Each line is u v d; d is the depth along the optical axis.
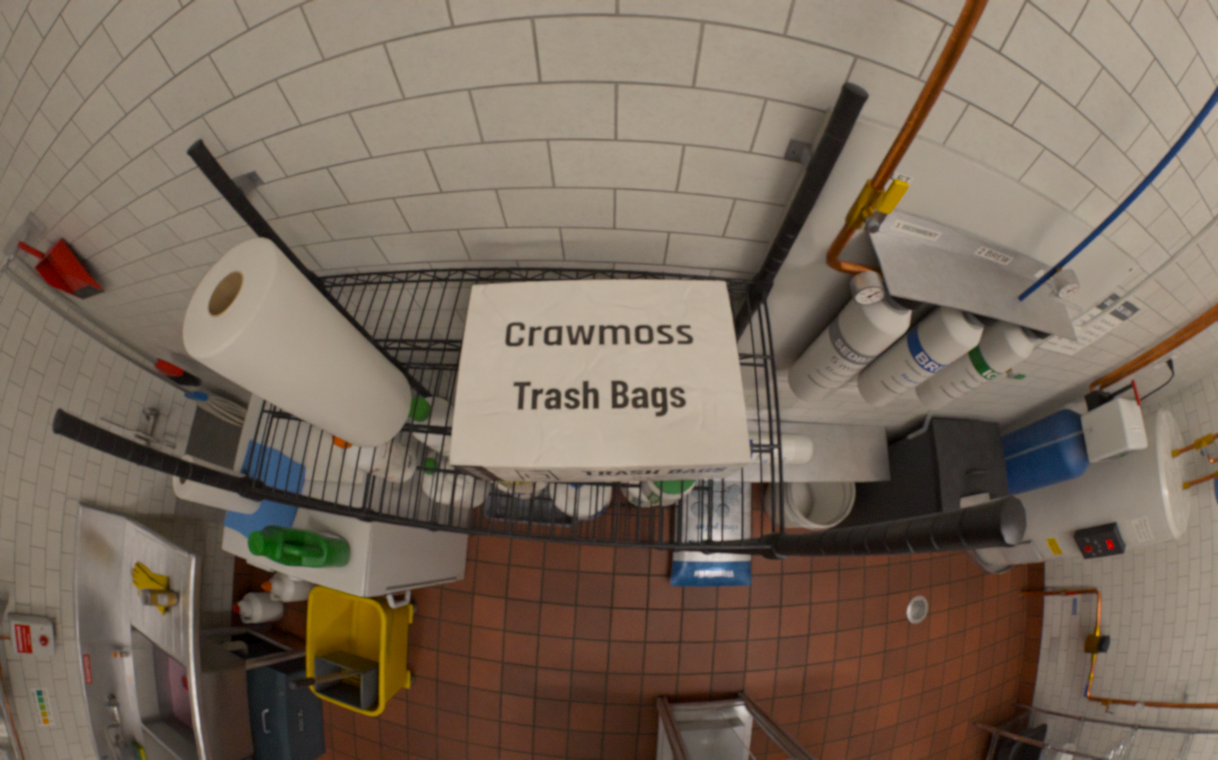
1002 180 0.306
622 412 0.398
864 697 1.424
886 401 0.742
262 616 1.410
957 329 0.496
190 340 0.226
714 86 0.323
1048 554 1.132
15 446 0.360
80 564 0.574
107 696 0.472
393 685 1.284
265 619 1.436
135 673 0.641
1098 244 0.308
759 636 1.578
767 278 0.541
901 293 0.414
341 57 0.270
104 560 0.699
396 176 0.443
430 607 1.631
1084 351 0.608
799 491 1.801
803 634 1.569
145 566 0.805
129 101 0.193
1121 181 0.206
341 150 0.389
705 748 1.204
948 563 1.630
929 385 0.737
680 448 0.385
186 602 0.770
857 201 0.350
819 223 0.461
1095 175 0.229
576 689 1.511
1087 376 0.719
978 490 0.991
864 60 0.255
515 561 1.714
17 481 0.355
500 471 0.407
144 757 0.473
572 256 0.603
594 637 1.597
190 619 0.755
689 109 0.353
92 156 0.227
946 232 0.413
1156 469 0.554
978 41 0.181
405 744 1.372
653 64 0.307
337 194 0.460
